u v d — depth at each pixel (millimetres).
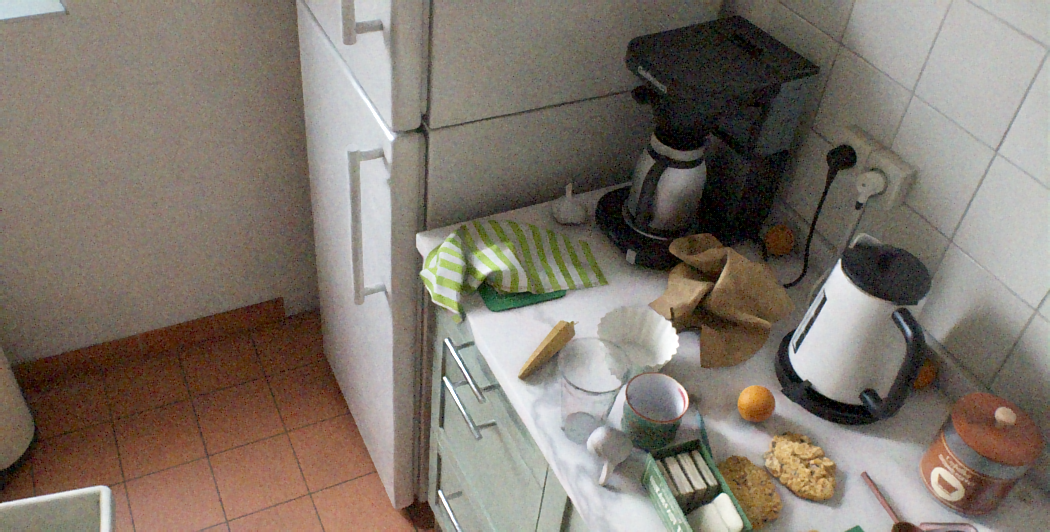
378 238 1591
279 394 2338
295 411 2301
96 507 1428
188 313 2383
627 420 1162
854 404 1222
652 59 1293
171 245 2220
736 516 1045
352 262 1556
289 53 2036
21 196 1954
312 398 2338
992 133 1139
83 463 2124
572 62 1441
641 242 1445
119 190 2057
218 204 2208
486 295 1370
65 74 1829
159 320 2353
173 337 2400
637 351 1309
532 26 1360
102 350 2317
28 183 1942
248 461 2173
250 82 2037
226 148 2118
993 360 1219
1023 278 1147
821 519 1114
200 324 2414
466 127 1428
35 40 1758
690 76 1264
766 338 1340
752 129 1347
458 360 1400
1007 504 1151
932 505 1142
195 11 1873
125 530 2001
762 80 1274
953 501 1125
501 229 1468
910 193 1285
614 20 1425
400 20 1250
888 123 1291
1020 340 1172
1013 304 1169
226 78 2004
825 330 1195
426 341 1719
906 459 1196
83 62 1831
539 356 1259
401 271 1567
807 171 1469
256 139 2140
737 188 1440
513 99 1434
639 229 1466
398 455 1919
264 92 2070
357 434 2263
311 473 2163
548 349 1267
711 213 1520
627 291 1407
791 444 1185
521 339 1310
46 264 2091
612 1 1398
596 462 1154
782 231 1476
